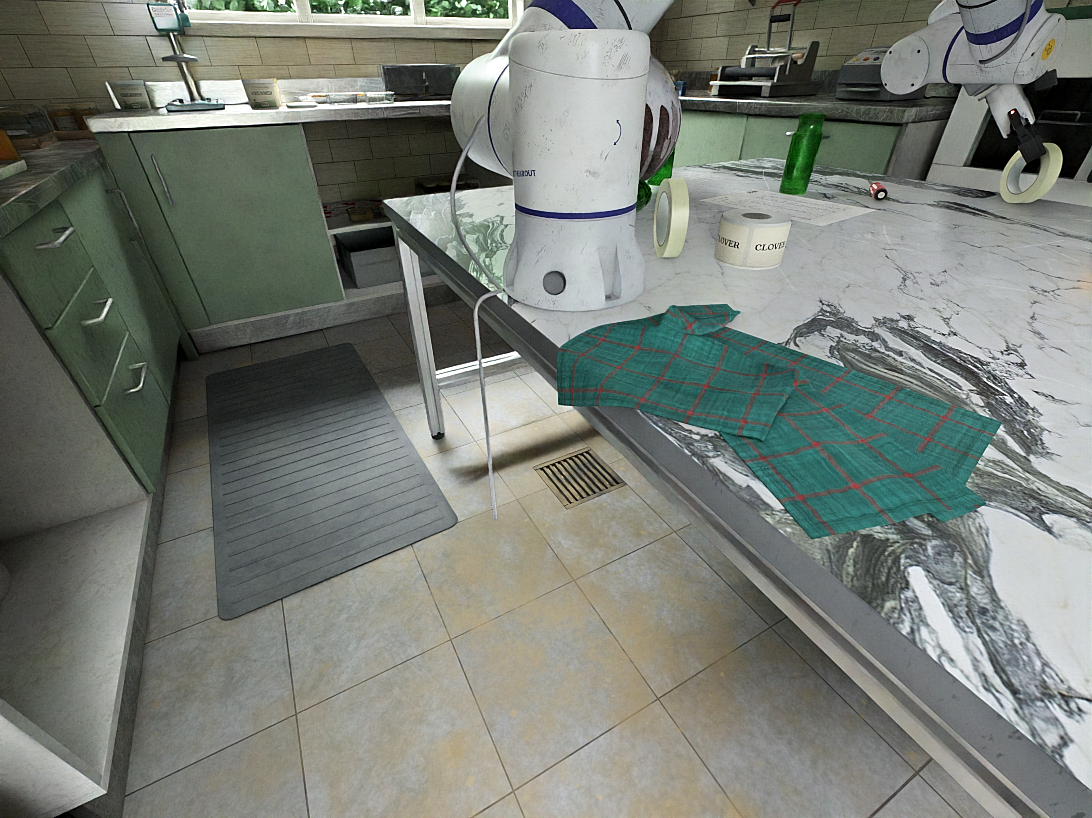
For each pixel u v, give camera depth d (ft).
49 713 2.601
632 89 1.720
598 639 3.340
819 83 6.847
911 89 3.271
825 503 1.129
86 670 2.787
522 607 3.548
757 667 3.169
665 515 4.259
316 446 5.087
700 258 2.608
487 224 3.252
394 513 4.297
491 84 2.038
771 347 1.760
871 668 1.016
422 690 3.081
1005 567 0.983
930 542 1.037
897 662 0.898
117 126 5.220
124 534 3.614
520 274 2.076
